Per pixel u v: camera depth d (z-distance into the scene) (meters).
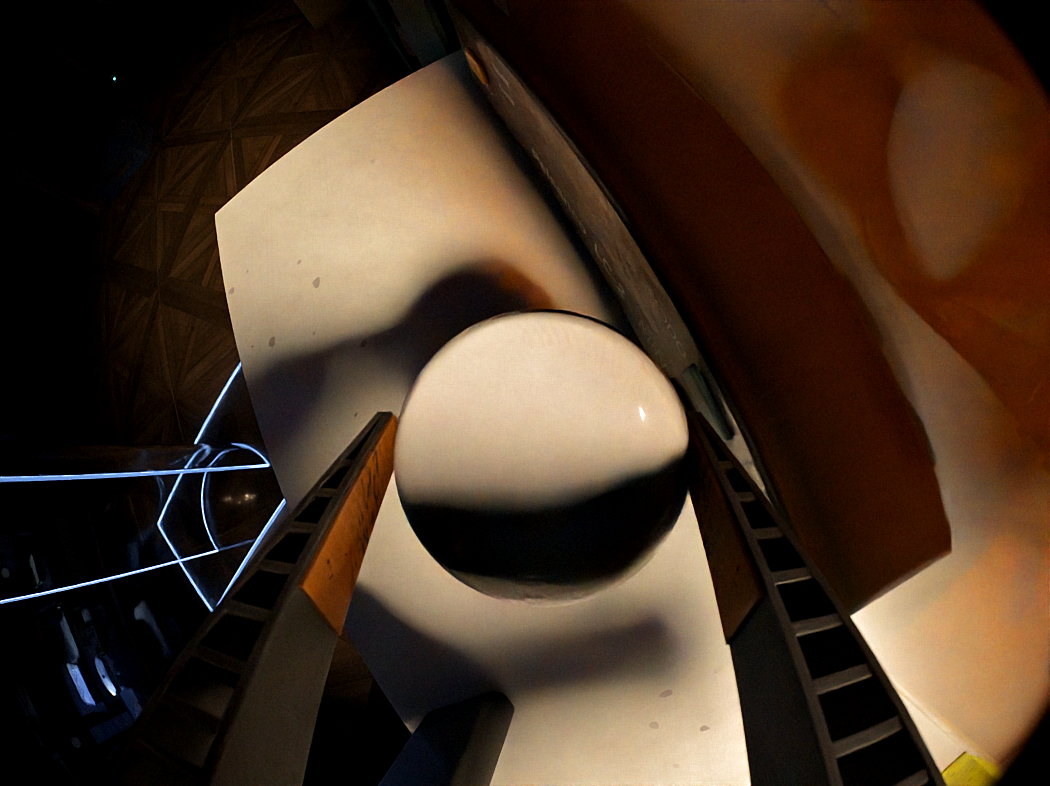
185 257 1.122
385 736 0.904
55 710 0.366
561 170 0.138
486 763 0.122
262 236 0.215
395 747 0.898
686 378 0.120
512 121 0.164
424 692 0.182
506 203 0.193
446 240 0.196
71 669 0.791
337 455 0.196
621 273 0.141
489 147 0.197
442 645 0.182
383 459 0.095
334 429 0.197
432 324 0.194
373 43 1.085
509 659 0.177
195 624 1.020
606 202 0.112
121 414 1.132
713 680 0.163
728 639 0.062
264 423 0.204
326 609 0.063
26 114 0.586
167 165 1.215
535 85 0.112
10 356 1.531
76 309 1.275
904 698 0.141
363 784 0.901
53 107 1.316
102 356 1.185
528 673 0.176
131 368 1.135
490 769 0.121
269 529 0.988
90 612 0.848
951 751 0.122
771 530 0.065
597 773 0.166
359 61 1.083
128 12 1.051
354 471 0.082
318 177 0.212
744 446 0.102
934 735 0.130
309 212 0.210
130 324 1.157
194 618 1.021
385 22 0.827
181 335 1.092
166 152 1.232
